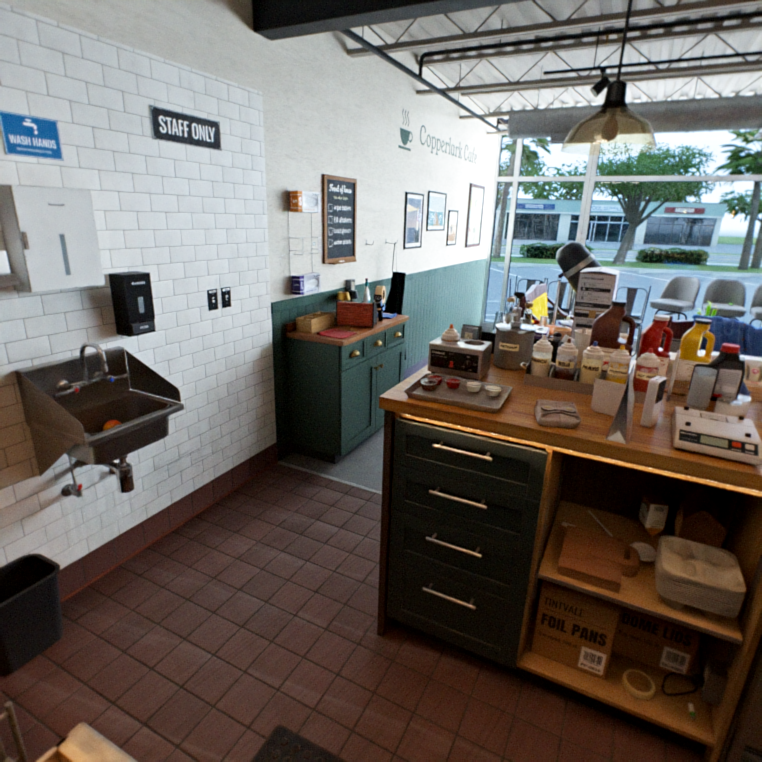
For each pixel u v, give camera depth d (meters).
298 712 1.714
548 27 2.797
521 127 4.540
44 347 1.922
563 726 1.696
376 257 4.237
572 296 6.900
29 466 1.947
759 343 3.413
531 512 1.577
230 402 2.914
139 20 2.041
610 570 1.619
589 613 1.682
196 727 1.654
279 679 1.834
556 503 2.026
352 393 3.367
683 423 1.400
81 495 2.069
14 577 1.935
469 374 1.868
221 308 2.724
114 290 2.113
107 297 2.119
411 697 1.780
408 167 4.495
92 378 2.036
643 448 1.356
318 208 3.242
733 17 2.853
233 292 2.784
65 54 1.814
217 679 1.826
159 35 2.130
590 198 6.476
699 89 5.066
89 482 2.189
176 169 2.317
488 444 1.582
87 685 1.790
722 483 1.285
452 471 1.670
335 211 3.543
